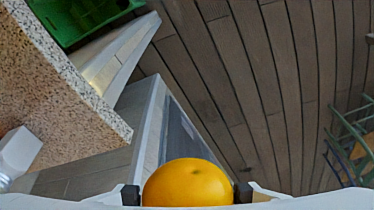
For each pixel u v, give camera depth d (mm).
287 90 1337
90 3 830
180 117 1183
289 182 2412
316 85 1320
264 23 1006
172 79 1214
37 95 183
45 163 273
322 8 929
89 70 263
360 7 907
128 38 448
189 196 101
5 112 194
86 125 220
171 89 1266
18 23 128
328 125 1653
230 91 1313
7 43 137
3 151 171
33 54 151
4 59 148
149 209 75
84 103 198
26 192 677
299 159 2013
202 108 1395
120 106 995
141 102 936
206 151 1469
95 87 268
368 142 1172
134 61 437
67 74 180
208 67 1177
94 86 266
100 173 627
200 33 1023
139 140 694
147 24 671
